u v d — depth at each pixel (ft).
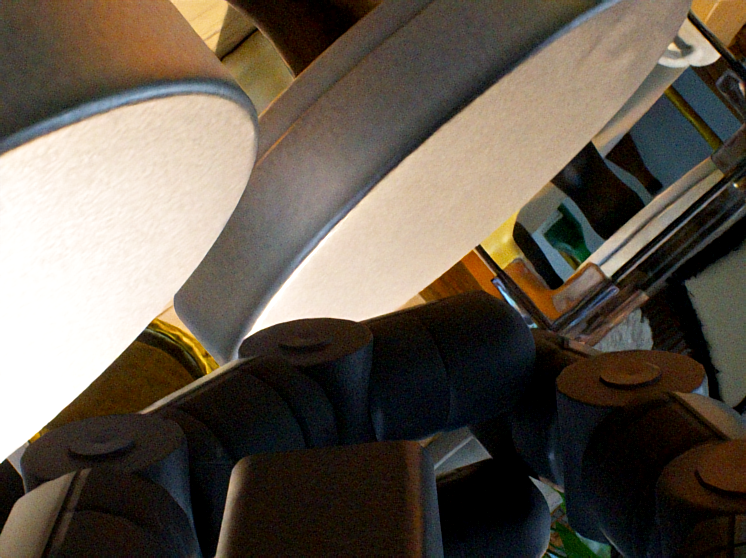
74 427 0.709
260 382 0.736
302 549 0.410
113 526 0.628
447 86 1.157
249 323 1.235
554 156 1.472
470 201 1.389
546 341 0.843
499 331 0.789
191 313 1.288
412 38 1.163
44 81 0.739
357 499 0.429
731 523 0.650
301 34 1.349
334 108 1.165
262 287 1.211
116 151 0.797
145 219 0.897
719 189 2.125
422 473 0.443
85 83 0.750
